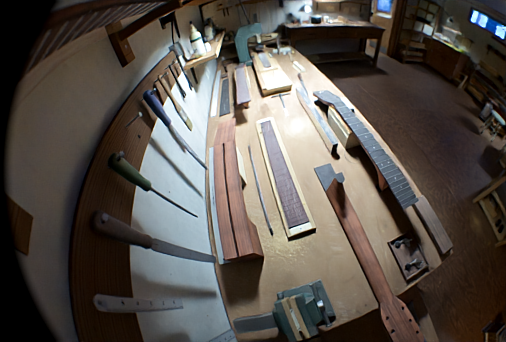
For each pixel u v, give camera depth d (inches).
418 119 82.92
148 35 9.52
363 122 27.74
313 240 17.64
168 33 14.09
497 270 35.02
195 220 16.36
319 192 20.80
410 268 15.05
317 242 17.51
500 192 42.08
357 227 17.37
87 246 2.72
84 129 3.81
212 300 12.37
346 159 23.46
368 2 88.08
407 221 18.29
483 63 81.67
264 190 21.03
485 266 37.86
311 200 20.24
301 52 115.80
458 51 93.11
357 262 16.13
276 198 19.91
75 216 2.55
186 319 7.60
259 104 31.10
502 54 60.61
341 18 90.21
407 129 77.84
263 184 21.50
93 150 4.63
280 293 14.12
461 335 24.90
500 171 62.56
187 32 21.40
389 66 124.25
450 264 41.97
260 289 14.64
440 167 64.81
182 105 19.39
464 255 42.64
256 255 14.87
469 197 55.62
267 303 13.82
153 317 4.96
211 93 36.61
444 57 111.67
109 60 4.99
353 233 17.06
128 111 7.68
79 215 2.76
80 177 3.46
